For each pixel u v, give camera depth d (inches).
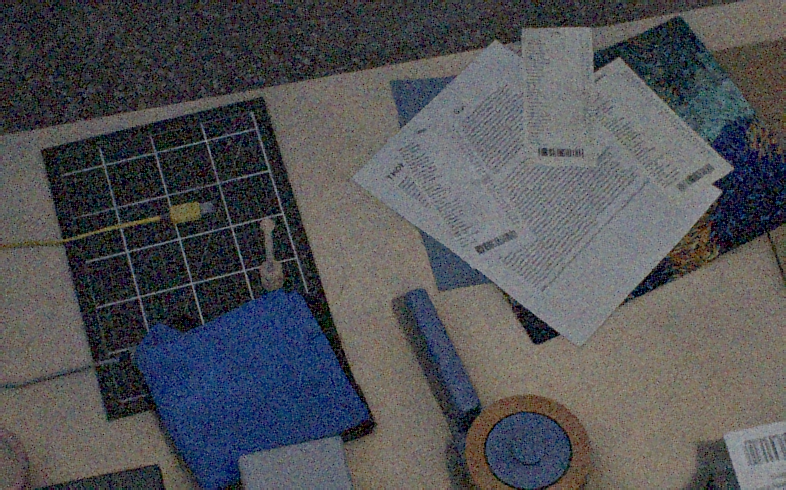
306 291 76.30
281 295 75.08
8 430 73.69
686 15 82.58
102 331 75.47
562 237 77.45
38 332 75.60
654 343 75.43
